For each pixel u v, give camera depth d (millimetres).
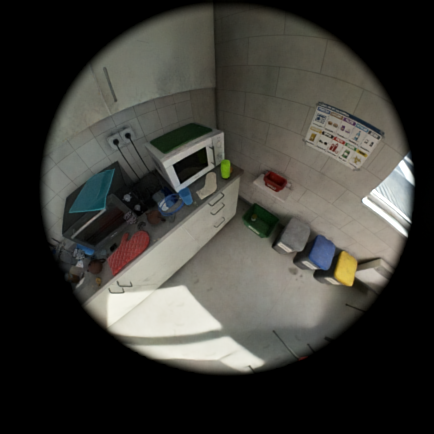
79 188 448
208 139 697
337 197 727
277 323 762
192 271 1149
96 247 435
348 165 563
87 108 233
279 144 865
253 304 919
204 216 873
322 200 843
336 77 353
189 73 444
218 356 557
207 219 942
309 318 736
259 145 1007
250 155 1154
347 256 770
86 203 382
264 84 646
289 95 592
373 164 435
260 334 704
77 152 410
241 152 1216
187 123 928
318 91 465
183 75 432
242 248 1329
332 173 676
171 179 644
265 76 603
